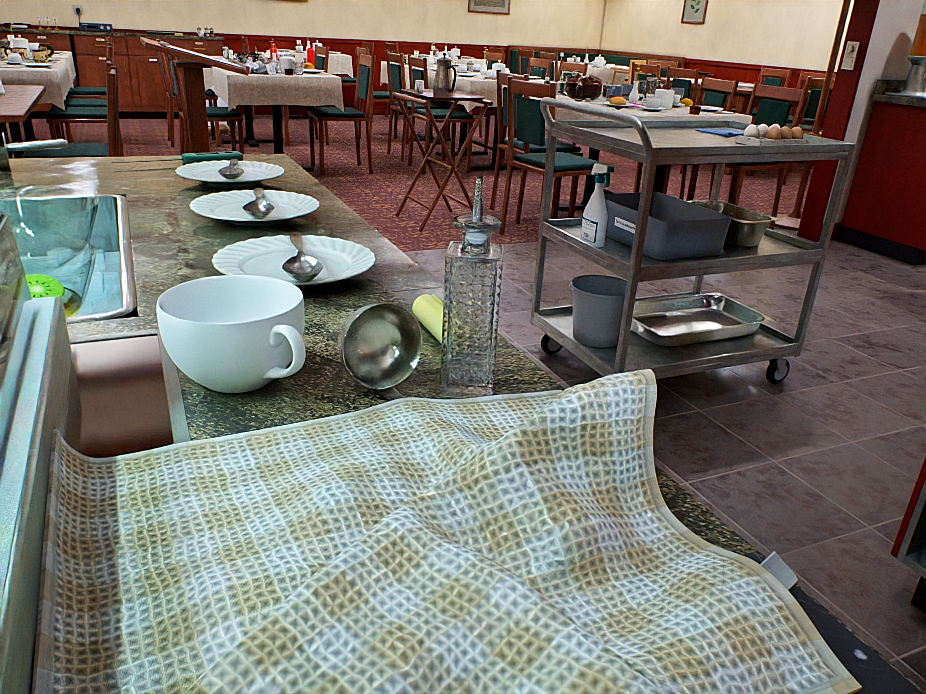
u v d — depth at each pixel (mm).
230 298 577
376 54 9312
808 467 2168
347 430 487
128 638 319
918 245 4206
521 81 3961
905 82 4243
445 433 471
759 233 2499
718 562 366
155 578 353
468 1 9520
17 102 3125
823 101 4712
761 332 2739
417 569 338
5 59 5081
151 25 8199
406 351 564
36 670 285
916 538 1585
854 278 3949
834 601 1652
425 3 9310
